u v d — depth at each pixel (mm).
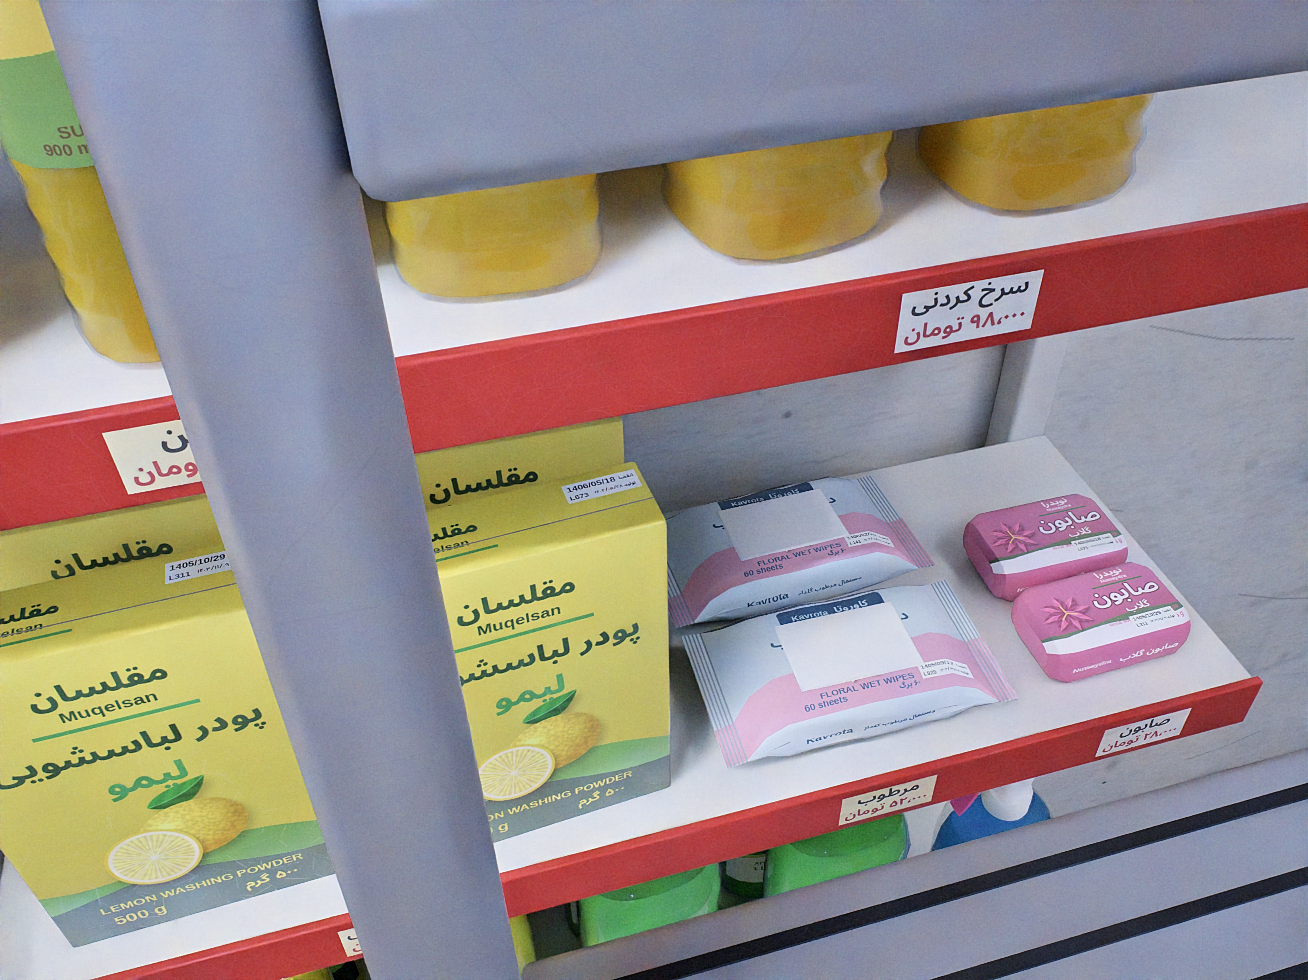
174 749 497
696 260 425
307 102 102
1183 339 901
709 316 393
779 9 103
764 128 110
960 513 787
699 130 108
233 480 120
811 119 111
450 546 486
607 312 400
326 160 106
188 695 480
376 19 94
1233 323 905
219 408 115
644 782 616
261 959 569
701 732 655
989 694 642
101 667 456
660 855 609
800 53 106
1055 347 797
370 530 128
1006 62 112
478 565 477
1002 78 113
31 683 451
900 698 629
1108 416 935
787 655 645
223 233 106
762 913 301
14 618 459
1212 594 1150
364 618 135
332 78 104
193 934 569
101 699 467
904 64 110
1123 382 914
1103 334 873
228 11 96
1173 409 951
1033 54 113
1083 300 436
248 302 110
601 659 538
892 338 422
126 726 480
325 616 133
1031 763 656
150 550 521
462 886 167
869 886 306
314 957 581
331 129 105
